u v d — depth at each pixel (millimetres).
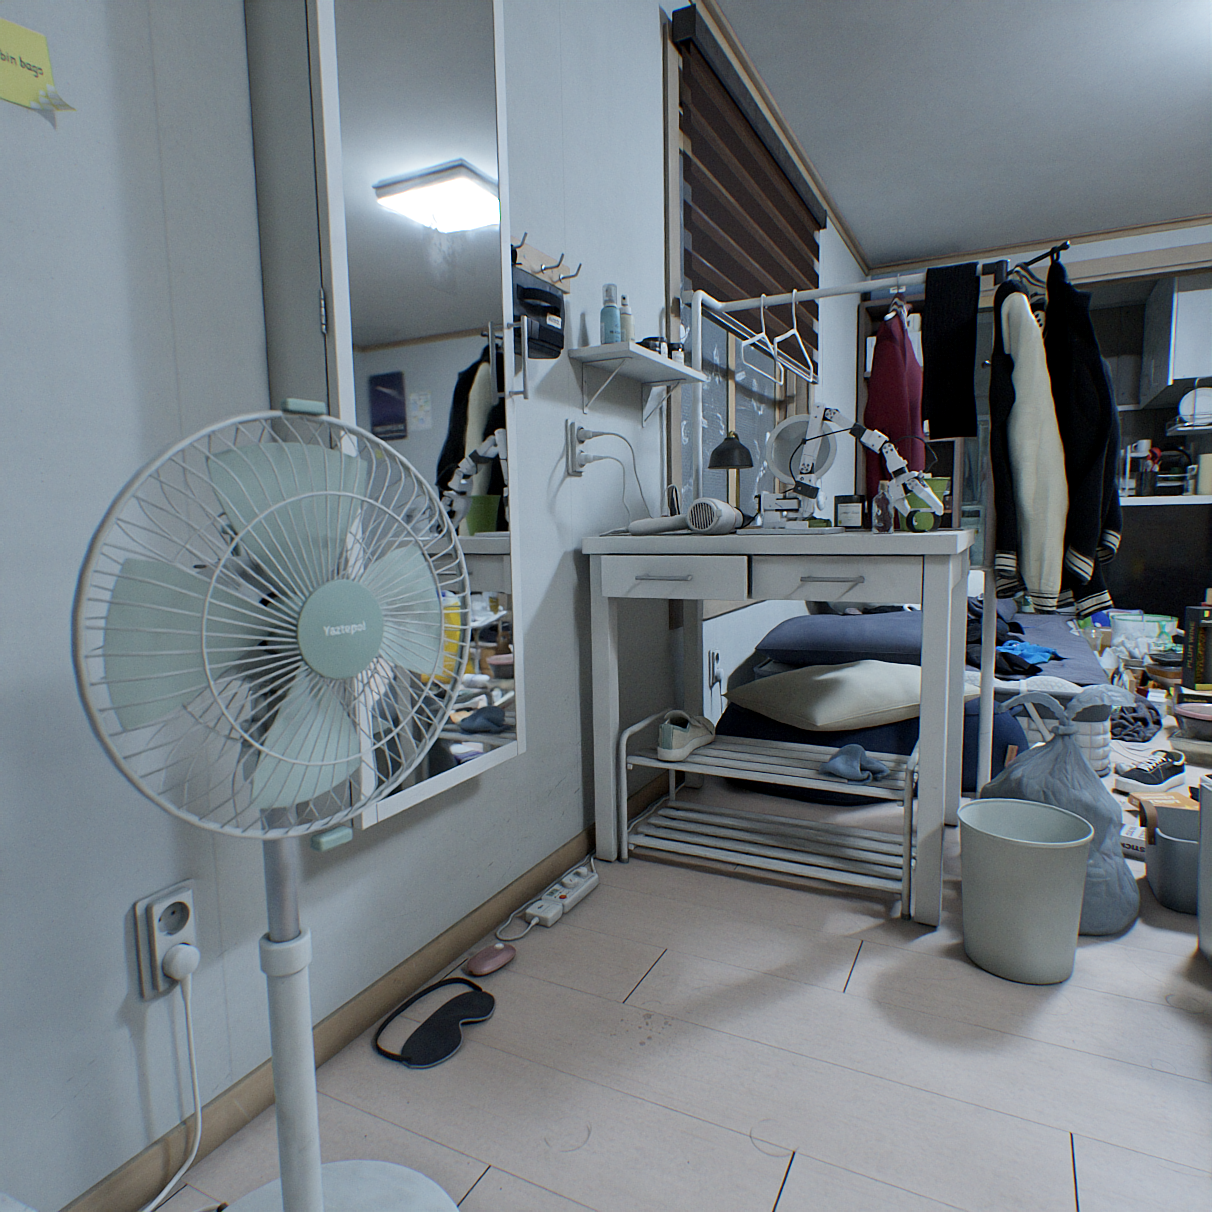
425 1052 1179
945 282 2035
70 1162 863
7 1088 806
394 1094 1104
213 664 634
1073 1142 997
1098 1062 1141
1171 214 4093
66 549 837
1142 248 4257
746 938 1497
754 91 2788
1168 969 1370
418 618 781
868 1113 1052
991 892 1342
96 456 861
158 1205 929
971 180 3631
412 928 1349
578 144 1749
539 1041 1211
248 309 1023
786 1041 1200
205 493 978
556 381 1702
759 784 2259
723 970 1392
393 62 1067
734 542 1604
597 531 1892
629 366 1853
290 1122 757
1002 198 3844
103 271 861
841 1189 934
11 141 779
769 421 3771
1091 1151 983
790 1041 1200
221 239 985
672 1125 1038
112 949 896
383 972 1290
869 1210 905
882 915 1574
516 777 1618
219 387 990
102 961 886
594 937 1511
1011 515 1848
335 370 998
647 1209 912
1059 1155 977
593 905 1637
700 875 1766
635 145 1999
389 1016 1261
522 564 1610
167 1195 943
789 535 1575
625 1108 1069
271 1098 1087
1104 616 4335
